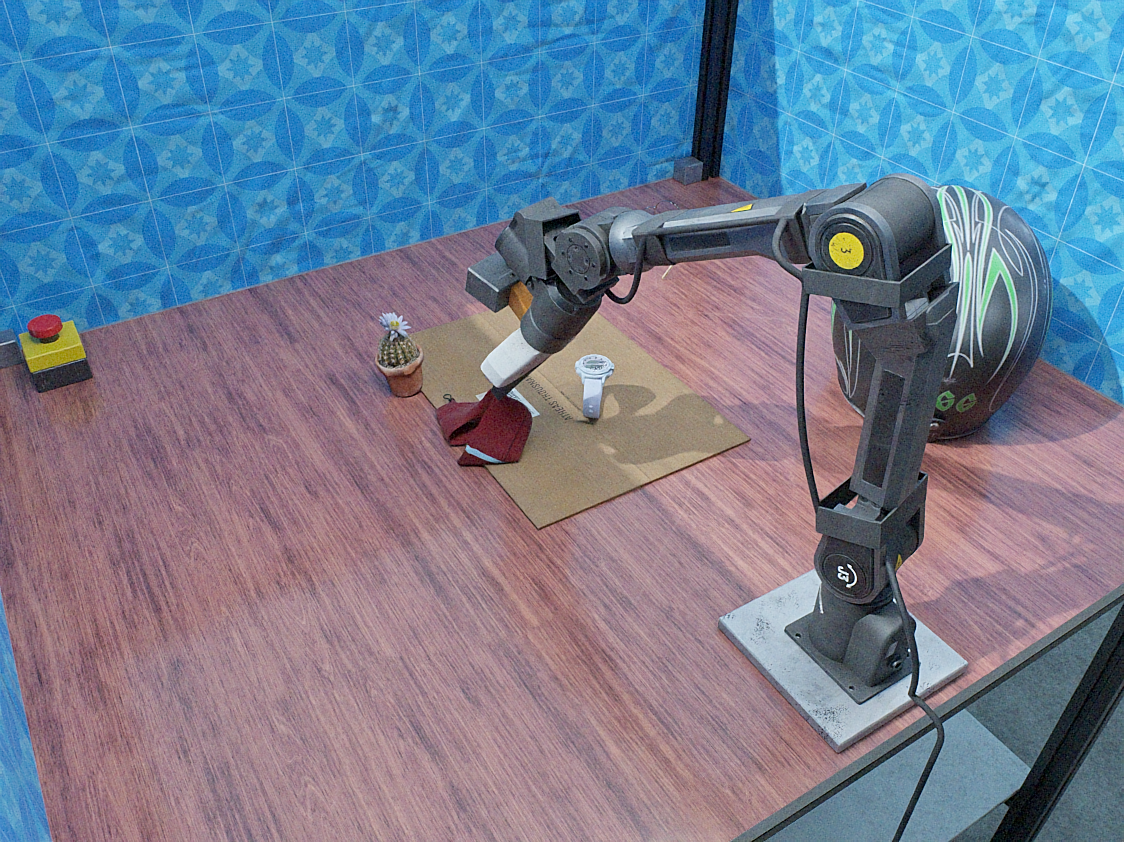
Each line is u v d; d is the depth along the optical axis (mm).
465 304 1397
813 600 936
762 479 1098
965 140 1292
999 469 1116
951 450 1143
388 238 1510
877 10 1347
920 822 1466
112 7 1134
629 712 848
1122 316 1178
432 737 825
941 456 1134
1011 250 1041
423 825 761
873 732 833
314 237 1441
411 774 797
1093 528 1039
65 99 1160
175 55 1201
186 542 1007
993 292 1025
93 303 1314
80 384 1230
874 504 769
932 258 671
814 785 792
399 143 1433
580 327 951
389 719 839
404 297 1411
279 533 1020
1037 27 1152
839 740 811
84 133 1192
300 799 777
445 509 1053
